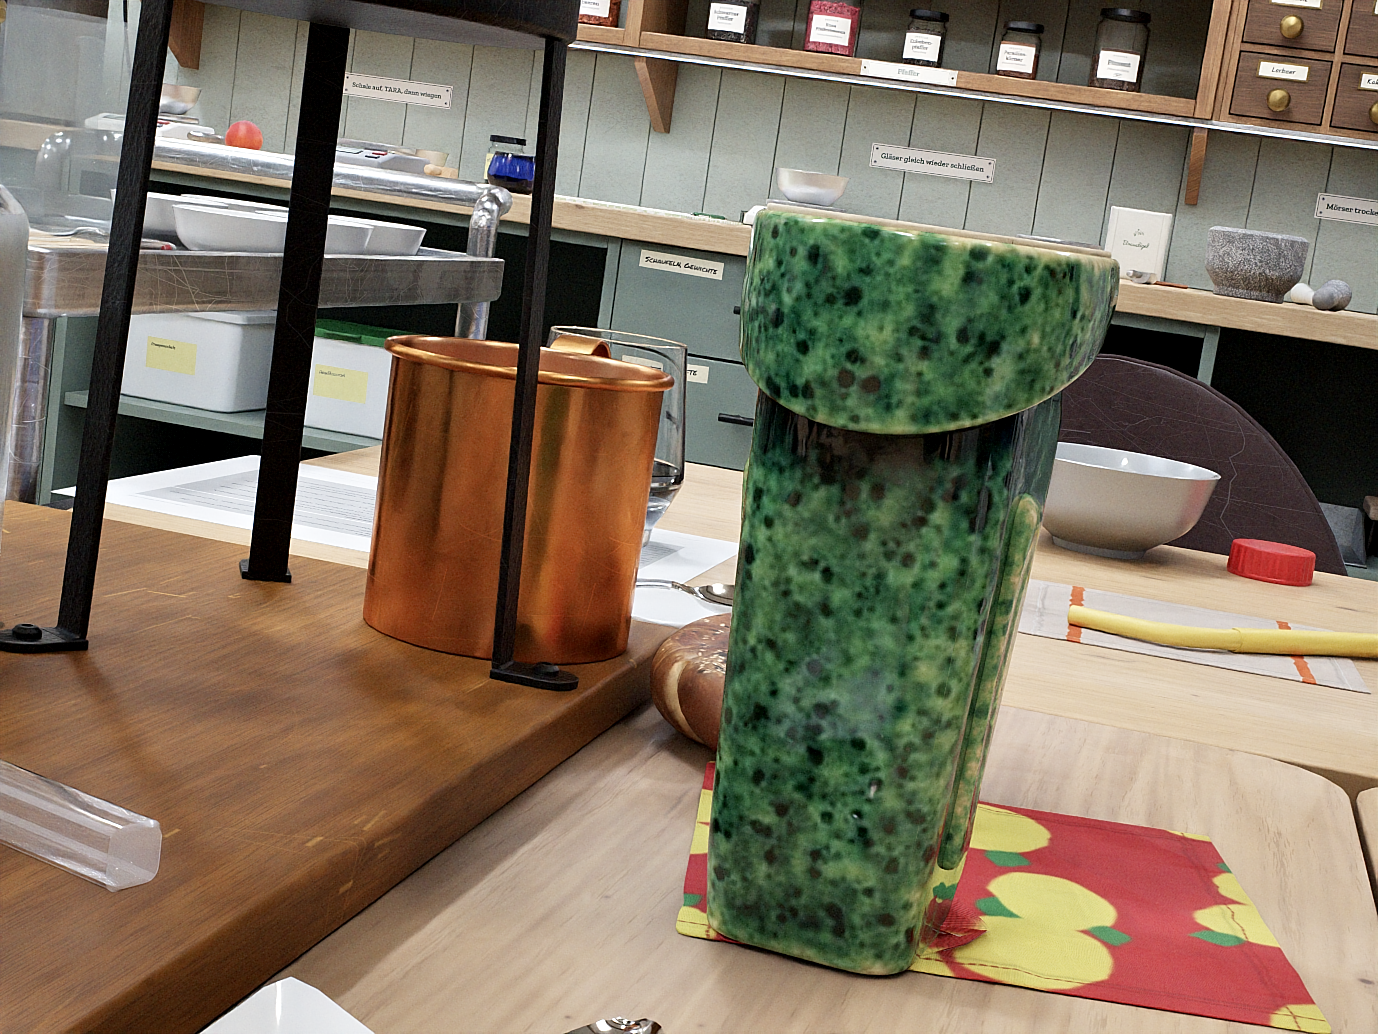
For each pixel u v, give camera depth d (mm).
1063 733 787
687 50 3282
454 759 566
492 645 685
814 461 485
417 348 737
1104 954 541
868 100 3484
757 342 479
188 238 1356
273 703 596
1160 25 3354
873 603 484
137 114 611
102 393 620
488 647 685
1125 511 1232
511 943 492
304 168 730
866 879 493
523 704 635
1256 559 1260
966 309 455
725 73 3539
